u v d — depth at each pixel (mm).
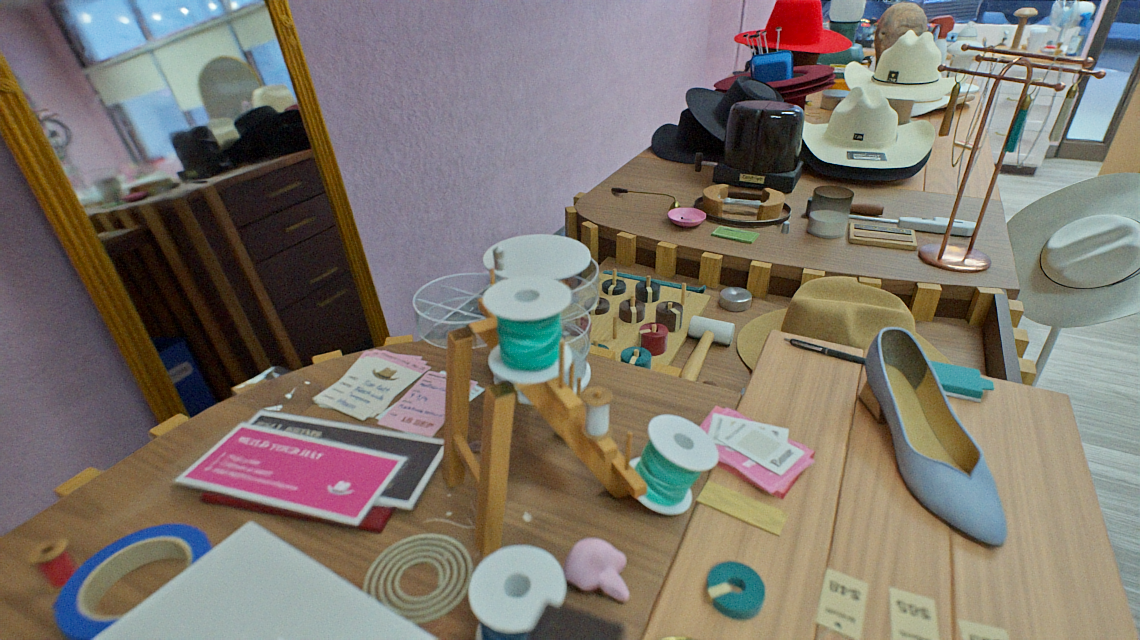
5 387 1333
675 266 1376
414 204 2351
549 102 3103
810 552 608
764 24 5114
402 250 2348
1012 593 571
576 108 3379
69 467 1475
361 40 1967
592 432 570
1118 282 1576
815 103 2413
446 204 2528
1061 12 4142
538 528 635
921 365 755
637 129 4253
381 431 741
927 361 739
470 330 614
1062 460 710
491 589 504
